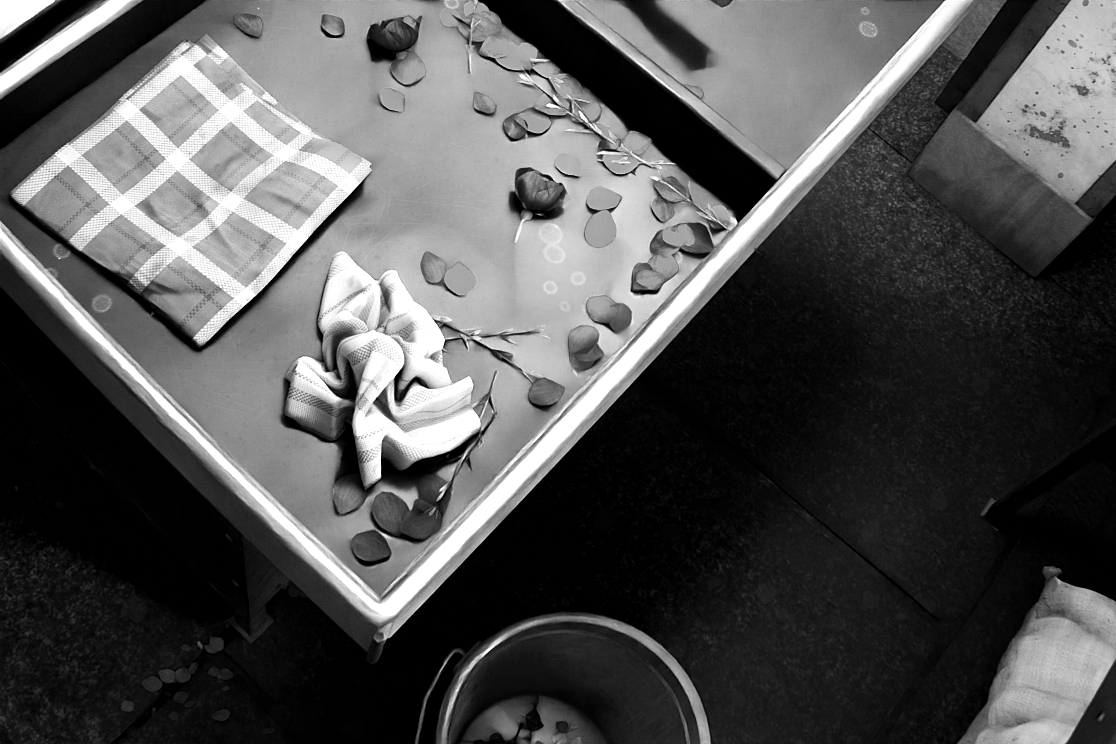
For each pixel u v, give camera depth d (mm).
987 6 2116
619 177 831
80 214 736
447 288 768
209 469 628
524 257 789
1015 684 1450
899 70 842
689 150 837
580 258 796
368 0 861
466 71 848
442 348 747
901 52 859
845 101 899
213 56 813
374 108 820
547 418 740
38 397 1342
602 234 805
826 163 833
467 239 787
